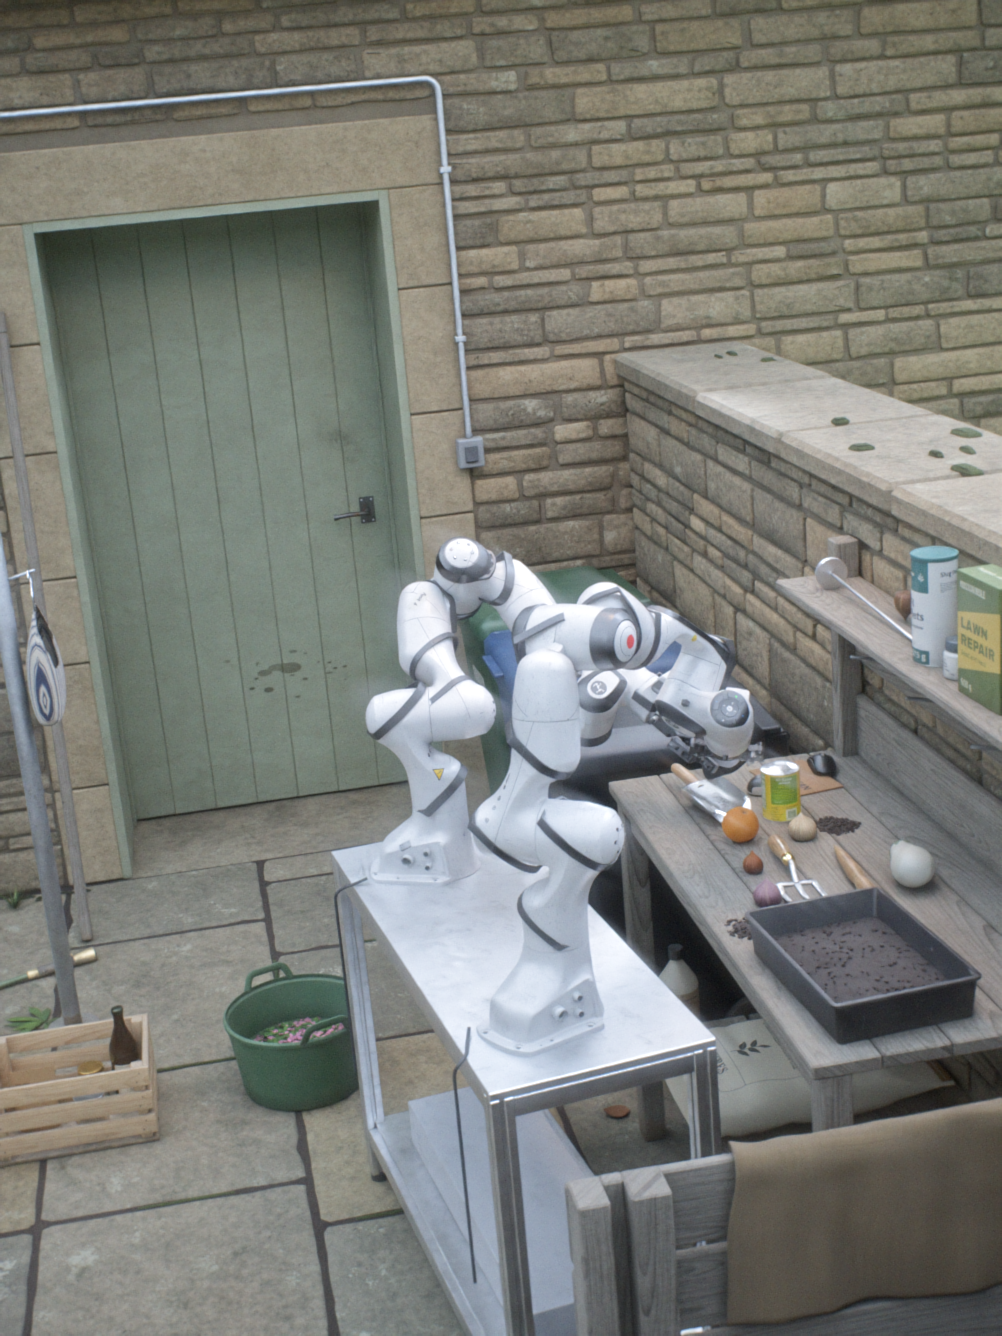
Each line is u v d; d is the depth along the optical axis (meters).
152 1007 4.886
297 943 5.187
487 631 5.080
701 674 3.252
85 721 5.574
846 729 3.865
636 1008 3.045
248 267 5.760
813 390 4.628
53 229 5.170
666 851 3.484
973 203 5.625
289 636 6.113
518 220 5.391
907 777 3.619
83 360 5.748
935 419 4.109
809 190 5.523
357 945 3.833
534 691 2.881
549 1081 2.852
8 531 5.389
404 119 5.253
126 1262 3.795
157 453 5.869
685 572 5.168
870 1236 2.555
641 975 3.157
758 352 5.318
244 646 6.095
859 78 5.454
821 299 5.622
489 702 3.550
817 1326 2.602
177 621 6.031
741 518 4.567
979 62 5.506
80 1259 3.819
